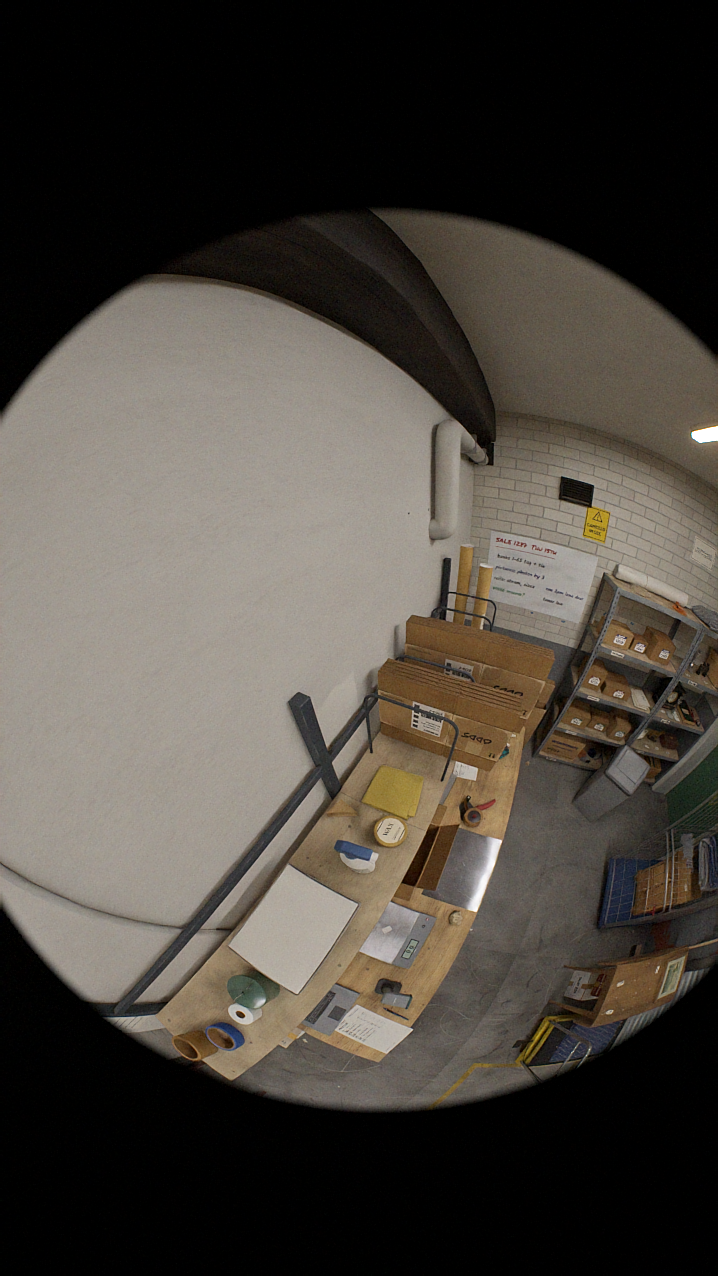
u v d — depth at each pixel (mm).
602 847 1391
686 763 1236
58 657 120
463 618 1342
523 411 1045
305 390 270
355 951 352
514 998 512
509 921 1128
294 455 327
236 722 391
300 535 411
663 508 873
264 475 298
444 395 643
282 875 444
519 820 1849
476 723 675
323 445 368
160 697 256
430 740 814
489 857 999
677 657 1282
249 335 127
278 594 411
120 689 201
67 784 121
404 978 524
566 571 1616
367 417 431
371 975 542
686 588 1021
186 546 240
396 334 262
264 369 190
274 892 405
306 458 351
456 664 851
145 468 149
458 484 838
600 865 1258
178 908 251
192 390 135
